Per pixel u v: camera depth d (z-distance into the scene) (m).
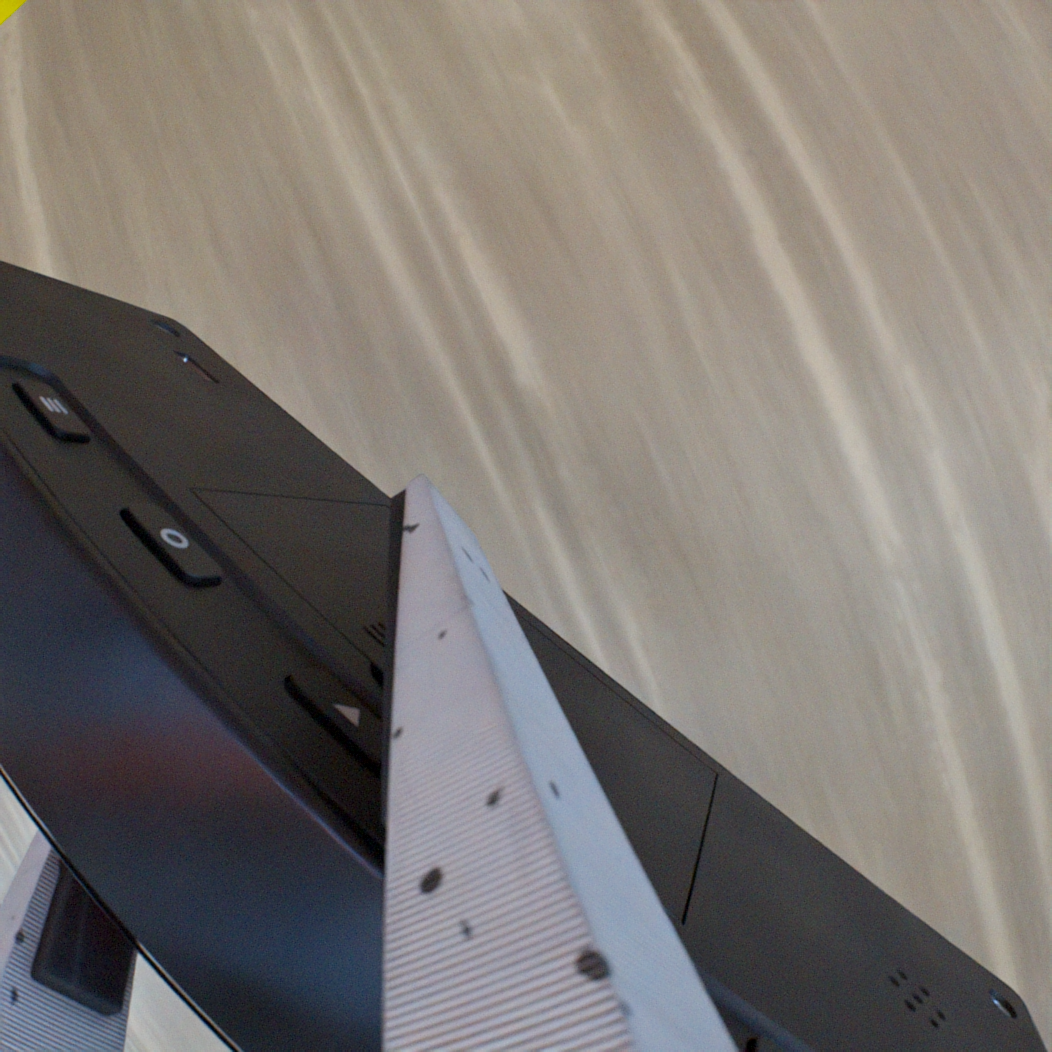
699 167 0.132
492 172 0.140
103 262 0.160
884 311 0.129
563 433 0.144
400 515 0.056
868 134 0.124
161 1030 0.193
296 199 0.149
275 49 0.145
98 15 0.153
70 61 0.156
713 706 0.145
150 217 0.156
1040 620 0.129
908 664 0.136
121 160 0.156
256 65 0.146
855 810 0.142
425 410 0.149
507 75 0.136
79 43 0.155
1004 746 0.134
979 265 0.123
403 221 0.145
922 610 0.134
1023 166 0.118
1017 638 0.131
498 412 0.146
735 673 0.143
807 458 0.135
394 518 0.056
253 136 0.149
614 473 0.143
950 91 0.119
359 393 0.151
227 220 0.152
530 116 0.137
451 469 0.149
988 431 0.127
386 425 0.151
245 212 0.151
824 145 0.126
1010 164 0.119
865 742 0.140
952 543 0.131
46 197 0.162
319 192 0.147
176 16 0.149
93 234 0.160
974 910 0.139
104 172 0.158
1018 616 0.130
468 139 0.140
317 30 0.142
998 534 0.129
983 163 0.120
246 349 0.155
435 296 0.145
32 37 0.158
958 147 0.121
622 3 0.130
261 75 0.146
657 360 0.138
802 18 0.123
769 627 0.141
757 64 0.126
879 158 0.124
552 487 0.146
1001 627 0.131
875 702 0.138
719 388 0.137
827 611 0.138
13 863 0.196
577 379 0.142
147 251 0.158
